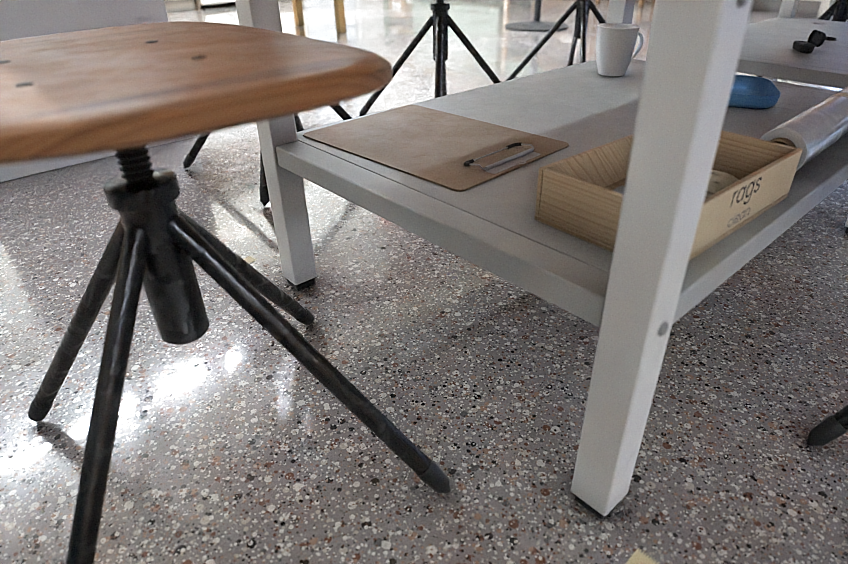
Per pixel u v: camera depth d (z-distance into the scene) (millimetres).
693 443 683
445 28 1752
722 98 377
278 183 884
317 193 1372
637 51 1233
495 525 594
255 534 590
